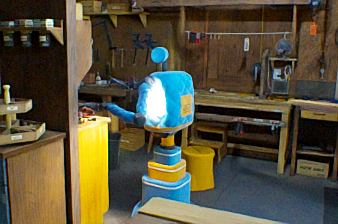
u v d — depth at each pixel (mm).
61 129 2496
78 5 2587
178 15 5012
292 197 3675
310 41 4381
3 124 2447
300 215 3281
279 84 4388
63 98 2444
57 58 2410
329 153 4206
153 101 2686
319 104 3591
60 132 2480
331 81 4355
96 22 5586
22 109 2183
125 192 3731
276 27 4521
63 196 2533
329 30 4271
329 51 4309
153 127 2731
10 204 2086
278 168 4352
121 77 5558
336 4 4192
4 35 2580
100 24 5562
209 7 4837
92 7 5317
